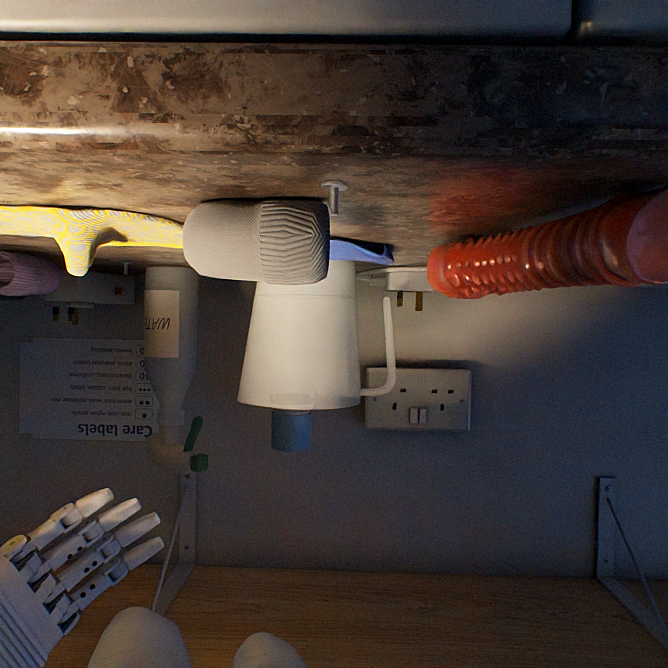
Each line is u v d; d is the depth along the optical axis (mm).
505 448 789
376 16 192
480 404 789
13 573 361
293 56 189
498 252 327
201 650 598
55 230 322
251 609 684
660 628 651
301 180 236
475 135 190
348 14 192
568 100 187
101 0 194
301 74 189
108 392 801
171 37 201
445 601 713
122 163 215
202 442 800
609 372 783
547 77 187
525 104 188
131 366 799
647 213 221
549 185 236
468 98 188
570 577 791
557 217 306
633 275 222
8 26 197
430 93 188
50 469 807
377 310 789
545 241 284
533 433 788
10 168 227
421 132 190
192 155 203
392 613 681
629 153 193
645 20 190
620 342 781
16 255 515
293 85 189
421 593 733
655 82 186
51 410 804
